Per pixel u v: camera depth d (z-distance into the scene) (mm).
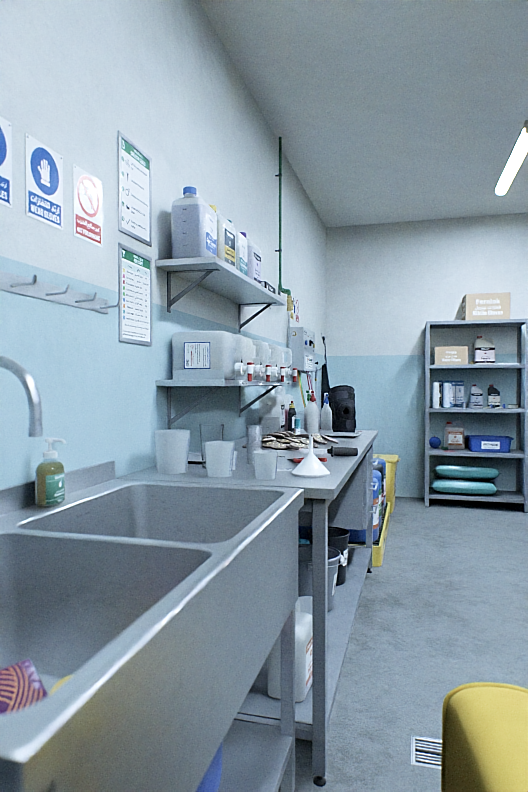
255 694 1870
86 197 1629
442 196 5069
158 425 2105
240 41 2769
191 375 2131
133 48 1904
